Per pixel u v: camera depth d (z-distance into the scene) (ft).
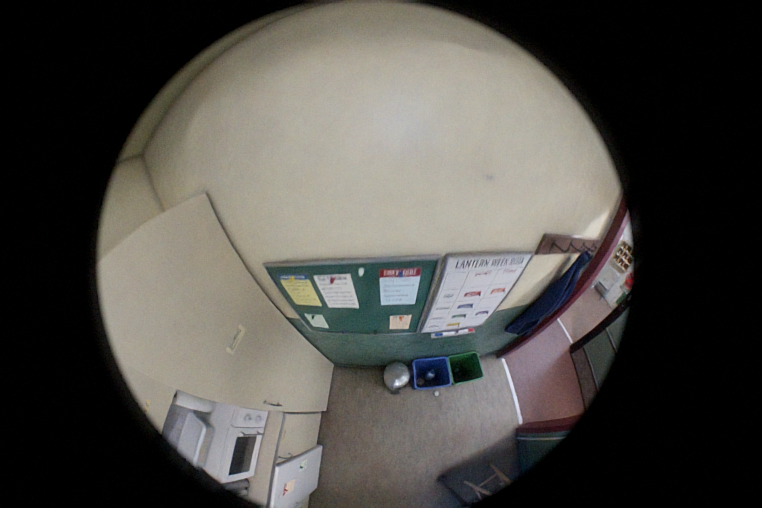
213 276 1.269
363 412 3.603
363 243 1.496
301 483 1.070
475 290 1.796
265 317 2.105
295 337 2.882
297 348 2.878
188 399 0.794
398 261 1.562
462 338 2.991
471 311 2.139
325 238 1.485
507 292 1.807
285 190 1.174
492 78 0.400
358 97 0.694
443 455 1.990
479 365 3.293
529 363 3.343
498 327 2.701
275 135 0.858
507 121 0.599
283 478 0.859
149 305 0.498
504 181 0.930
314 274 1.776
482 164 0.891
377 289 1.868
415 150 0.921
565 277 1.290
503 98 0.482
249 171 1.038
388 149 0.939
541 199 0.918
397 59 0.471
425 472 1.651
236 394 1.149
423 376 4.352
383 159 0.991
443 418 3.011
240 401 1.154
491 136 0.725
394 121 0.798
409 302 1.998
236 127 0.754
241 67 0.383
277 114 0.745
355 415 3.531
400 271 1.636
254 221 1.383
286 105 0.706
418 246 1.471
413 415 3.318
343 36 0.342
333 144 0.931
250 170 1.033
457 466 1.534
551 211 0.954
